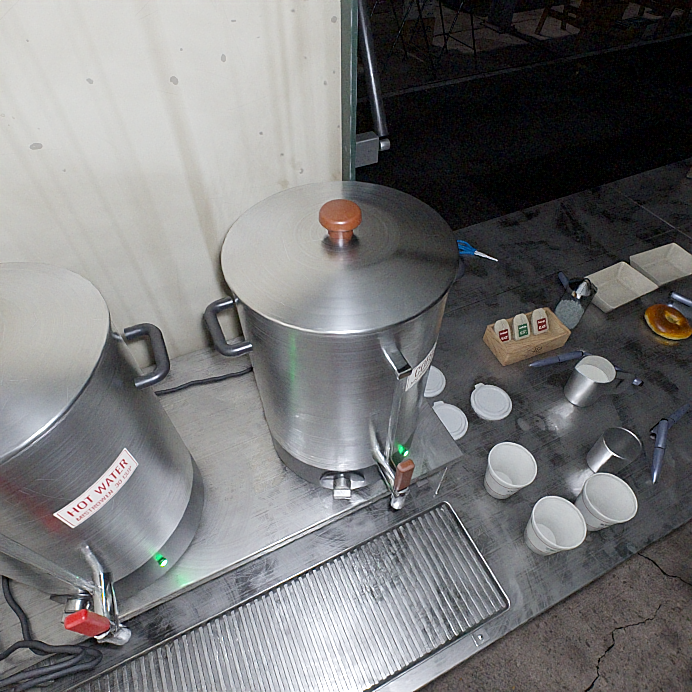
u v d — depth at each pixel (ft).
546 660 4.692
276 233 1.490
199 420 2.448
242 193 2.176
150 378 1.407
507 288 3.920
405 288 1.354
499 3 17.435
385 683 2.105
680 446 2.959
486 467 2.865
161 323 2.522
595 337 3.562
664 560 5.312
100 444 1.281
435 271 1.412
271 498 2.174
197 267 2.363
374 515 2.672
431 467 2.276
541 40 16.911
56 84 1.577
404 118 12.730
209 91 1.801
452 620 2.318
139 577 1.805
